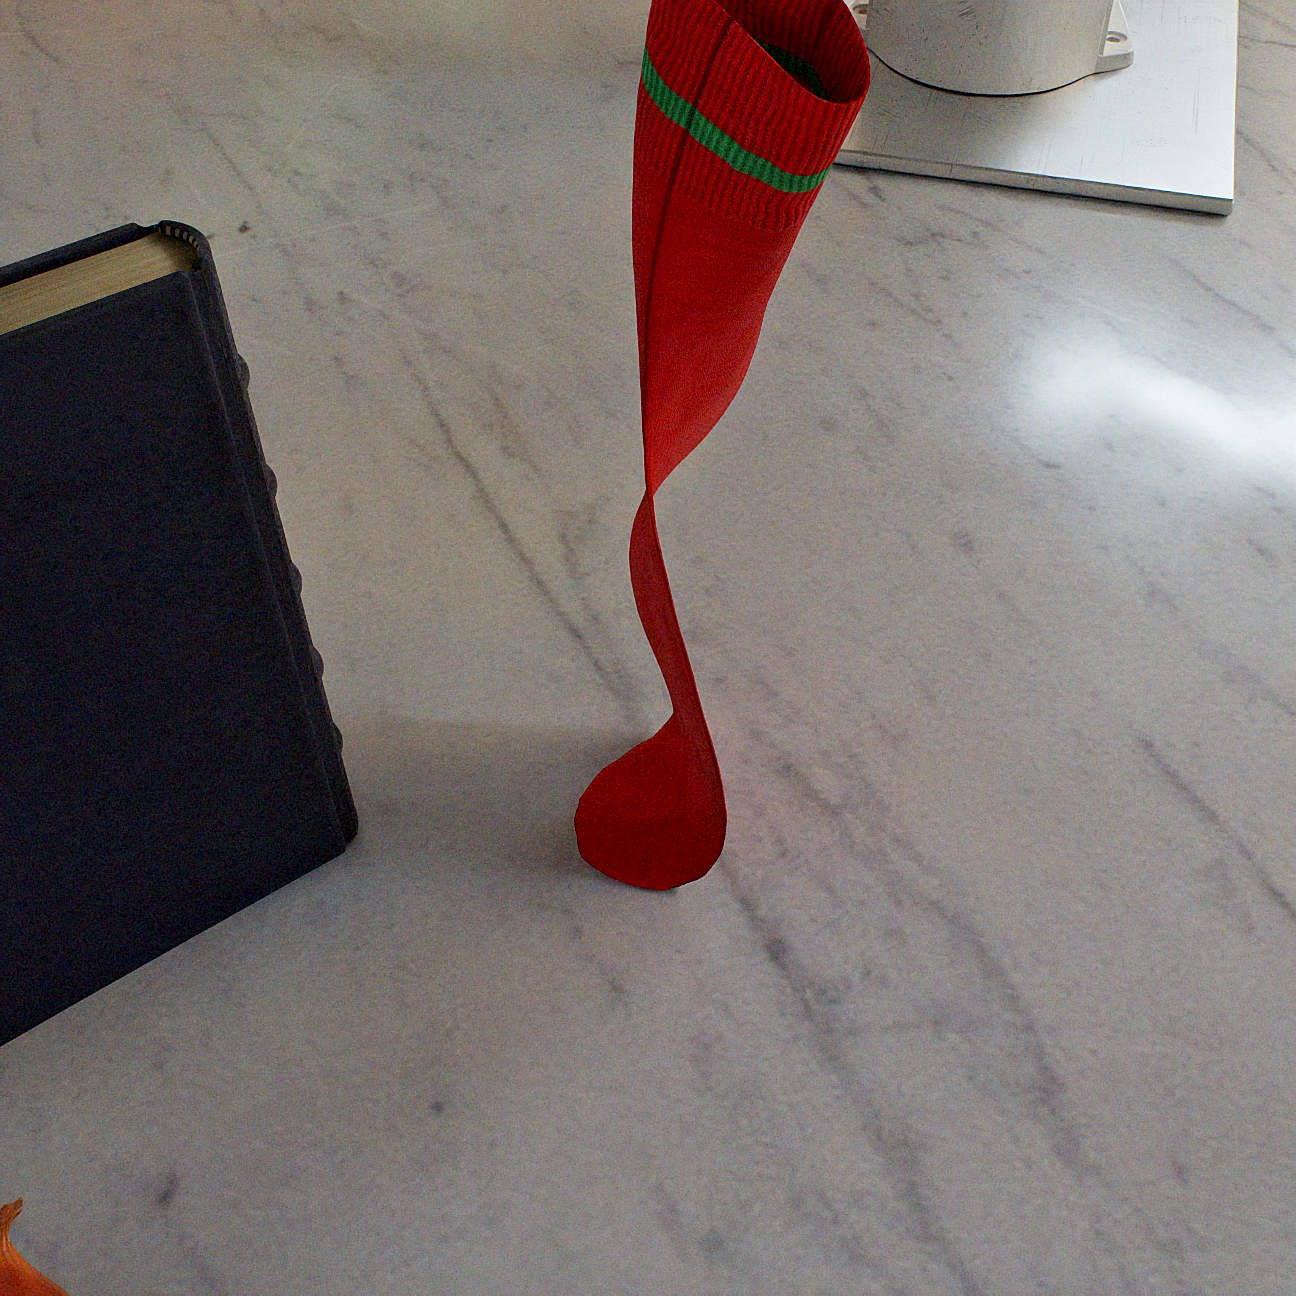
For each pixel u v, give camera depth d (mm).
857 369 726
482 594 619
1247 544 637
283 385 721
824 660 592
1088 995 487
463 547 640
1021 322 753
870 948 500
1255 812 538
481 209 833
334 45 979
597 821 534
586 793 545
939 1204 439
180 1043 478
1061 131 868
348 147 884
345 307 767
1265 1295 420
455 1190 443
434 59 964
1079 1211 437
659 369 419
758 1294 422
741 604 614
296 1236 434
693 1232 434
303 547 640
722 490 664
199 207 837
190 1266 428
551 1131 456
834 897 514
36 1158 451
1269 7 1007
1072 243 804
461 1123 458
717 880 519
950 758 556
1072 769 552
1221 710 572
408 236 814
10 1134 457
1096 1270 425
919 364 729
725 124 355
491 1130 456
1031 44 884
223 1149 453
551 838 532
